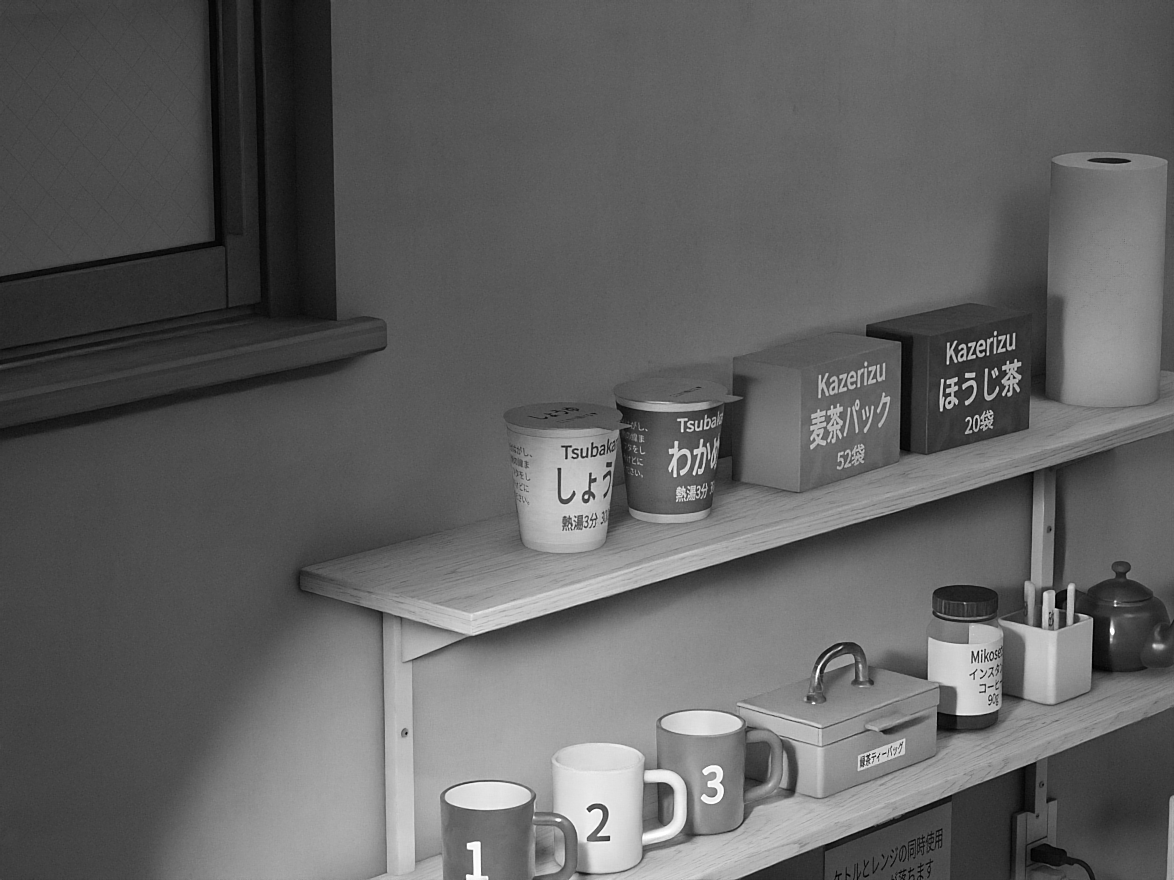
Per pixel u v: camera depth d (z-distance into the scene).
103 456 2.579
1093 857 3.664
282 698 2.754
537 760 2.989
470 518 2.881
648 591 3.063
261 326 2.709
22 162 2.555
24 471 2.526
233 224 2.695
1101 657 3.403
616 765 2.905
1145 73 3.507
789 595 3.212
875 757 3.088
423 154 2.775
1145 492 3.628
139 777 2.655
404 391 2.800
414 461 2.821
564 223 2.909
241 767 2.732
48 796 2.591
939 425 3.115
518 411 2.802
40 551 2.549
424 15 2.751
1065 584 3.545
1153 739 3.715
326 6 2.679
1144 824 3.728
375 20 2.713
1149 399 3.315
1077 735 3.242
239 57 2.659
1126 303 3.278
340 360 2.743
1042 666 3.301
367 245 2.745
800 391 2.952
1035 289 3.425
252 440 2.687
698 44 2.998
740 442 3.004
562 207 2.904
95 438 2.571
